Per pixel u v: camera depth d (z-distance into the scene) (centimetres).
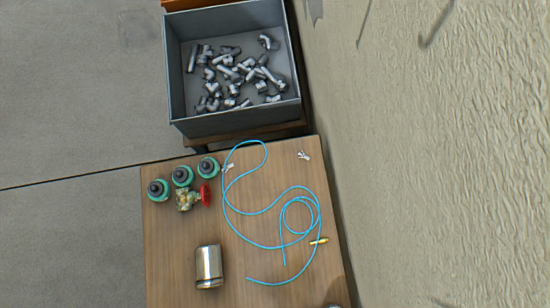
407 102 49.7
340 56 90.2
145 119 219.1
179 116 172.7
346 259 139.4
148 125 218.1
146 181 131.2
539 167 26.0
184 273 122.9
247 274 123.0
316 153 134.7
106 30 235.3
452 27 34.8
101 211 204.1
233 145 215.2
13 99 221.8
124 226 202.0
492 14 28.5
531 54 25.0
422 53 42.5
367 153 77.8
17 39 232.9
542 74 24.3
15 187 208.6
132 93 223.5
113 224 202.2
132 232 201.2
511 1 26.1
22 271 195.2
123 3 240.9
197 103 188.4
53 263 196.4
